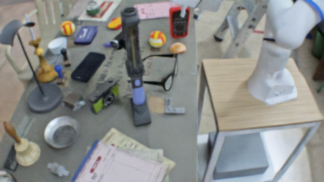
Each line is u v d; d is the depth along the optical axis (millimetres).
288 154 1625
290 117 939
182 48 997
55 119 782
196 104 840
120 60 993
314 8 681
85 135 773
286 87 966
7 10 3192
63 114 828
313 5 672
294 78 1081
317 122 935
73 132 773
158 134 769
